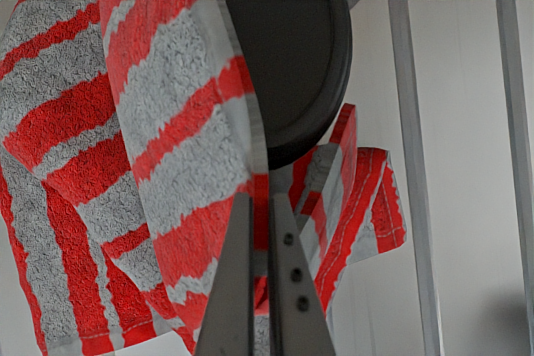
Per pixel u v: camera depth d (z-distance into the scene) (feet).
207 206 0.528
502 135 0.867
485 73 0.864
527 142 0.871
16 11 0.756
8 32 0.746
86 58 0.746
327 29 0.505
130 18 0.543
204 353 0.311
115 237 0.742
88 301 0.811
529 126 0.869
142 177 0.629
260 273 0.416
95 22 0.756
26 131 0.714
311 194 0.492
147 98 0.527
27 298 0.823
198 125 0.476
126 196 0.742
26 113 0.714
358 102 0.856
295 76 0.506
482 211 0.868
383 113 0.858
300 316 0.333
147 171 0.610
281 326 0.333
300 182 0.794
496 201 0.869
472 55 0.862
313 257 0.489
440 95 0.861
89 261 0.807
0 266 0.838
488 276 0.871
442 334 0.869
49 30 0.738
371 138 0.858
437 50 0.860
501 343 0.874
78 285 0.811
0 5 0.830
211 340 0.317
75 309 0.814
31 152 0.714
